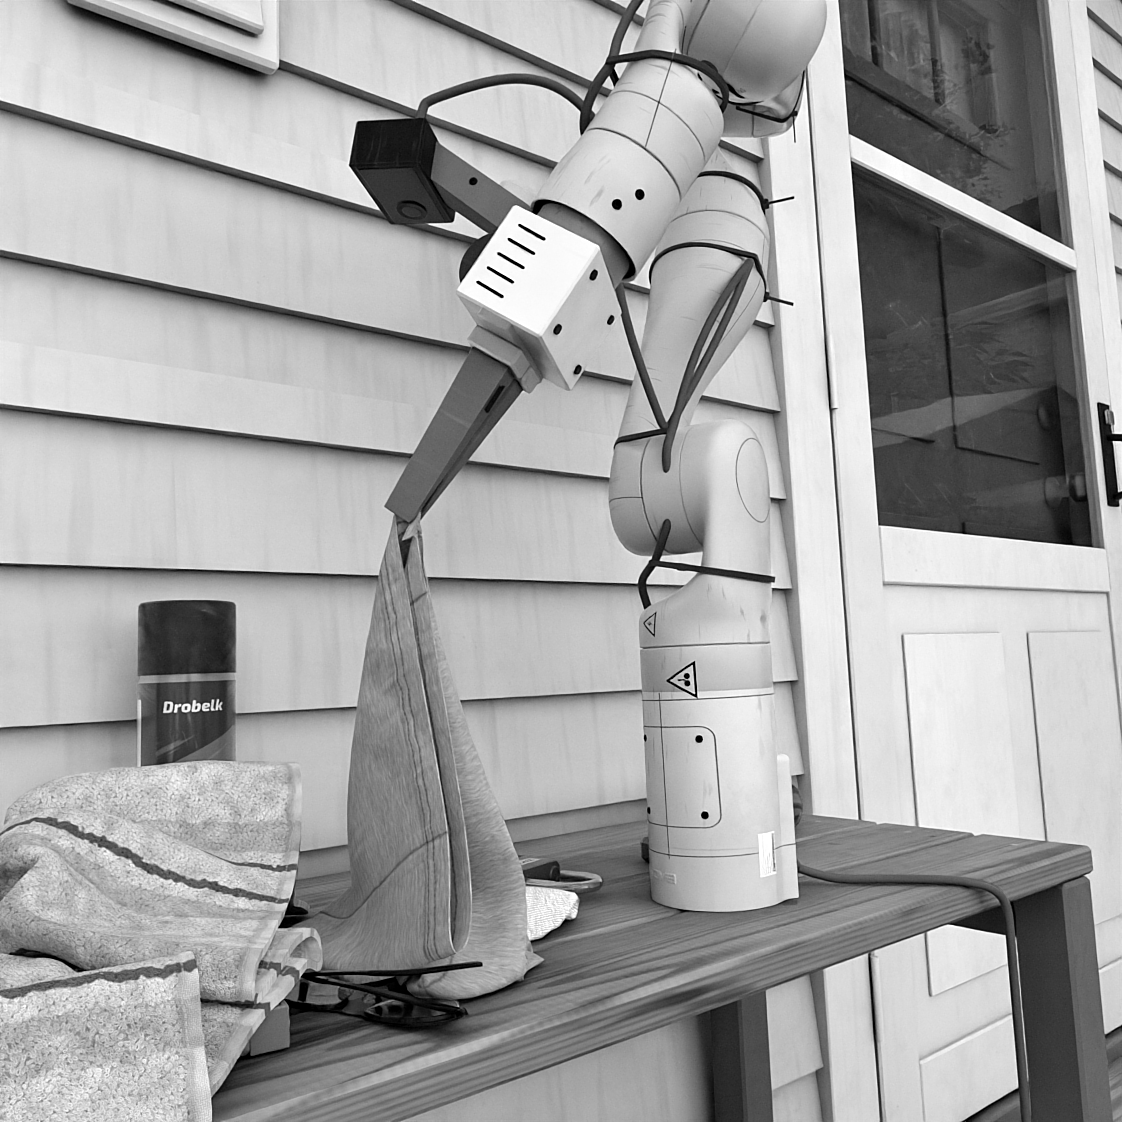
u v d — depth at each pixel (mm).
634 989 488
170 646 658
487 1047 429
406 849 505
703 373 699
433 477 557
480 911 527
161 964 368
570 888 669
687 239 760
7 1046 326
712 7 563
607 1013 472
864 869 743
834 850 820
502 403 571
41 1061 328
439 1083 412
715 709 647
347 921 566
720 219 761
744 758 645
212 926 460
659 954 546
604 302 574
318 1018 464
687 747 649
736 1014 1010
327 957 522
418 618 540
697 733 647
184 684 656
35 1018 335
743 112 858
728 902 632
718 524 651
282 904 504
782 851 661
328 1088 385
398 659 539
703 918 619
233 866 522
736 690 650
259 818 553
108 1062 337
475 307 549
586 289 545
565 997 480
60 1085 326
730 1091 1012
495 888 534
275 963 444
